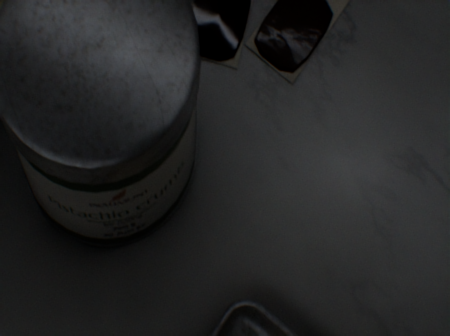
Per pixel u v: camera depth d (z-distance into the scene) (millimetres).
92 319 439
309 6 495
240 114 476
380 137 474
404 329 441
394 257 453
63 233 452
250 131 473
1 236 451
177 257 450
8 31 387
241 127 474
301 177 466
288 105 479
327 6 496
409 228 458
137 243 452
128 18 390
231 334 434
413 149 473
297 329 440
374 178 467
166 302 443
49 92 378
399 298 446
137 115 375
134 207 418
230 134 472
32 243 450
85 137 372
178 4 393
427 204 463
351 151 471
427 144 474
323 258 452
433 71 488
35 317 438
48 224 454
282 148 471
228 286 446
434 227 459
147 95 378
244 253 452
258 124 475
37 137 371
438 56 491
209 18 491
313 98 480
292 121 476
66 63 382
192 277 447
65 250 450
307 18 493
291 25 491
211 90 480
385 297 446
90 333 437
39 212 456
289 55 485
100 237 441
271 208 460
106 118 374
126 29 388
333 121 476
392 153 472
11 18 389
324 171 467
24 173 443
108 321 439
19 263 447
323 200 462
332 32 494
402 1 502
